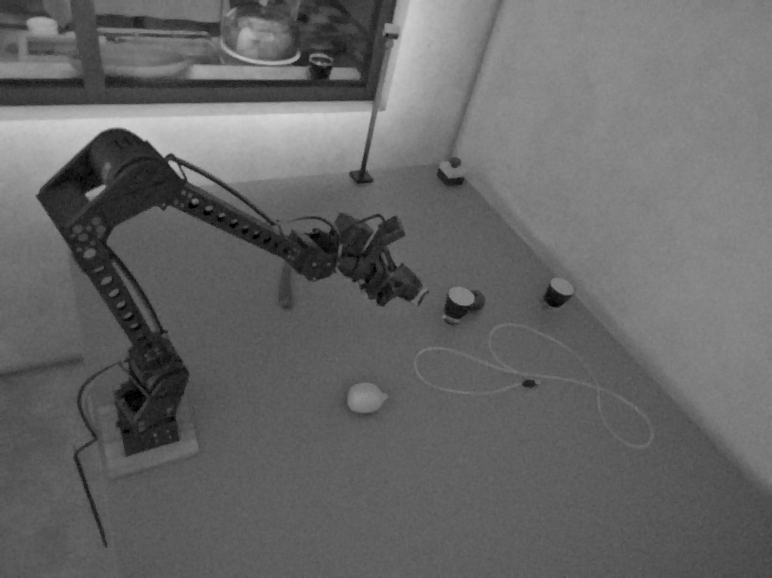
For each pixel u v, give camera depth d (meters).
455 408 1.178
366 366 1.210
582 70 1.490
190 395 1.068
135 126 1.490
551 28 1.561
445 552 0.951
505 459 1.112
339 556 0.910
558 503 1.065
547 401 1.246
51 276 1.698
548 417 1.214
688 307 1.329
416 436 1.107
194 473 0.959
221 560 0.868
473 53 1.809
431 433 1.120
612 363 1.381
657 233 1.370
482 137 1.910
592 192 1.528
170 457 0.958
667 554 1.036
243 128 1.634
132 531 0.871
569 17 1.500
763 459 1.228
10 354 1.836
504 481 1.075
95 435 0.938
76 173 0.635
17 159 1.416
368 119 1.809
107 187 0.593
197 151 1.621
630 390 1.326
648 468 1.170
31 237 1.581
